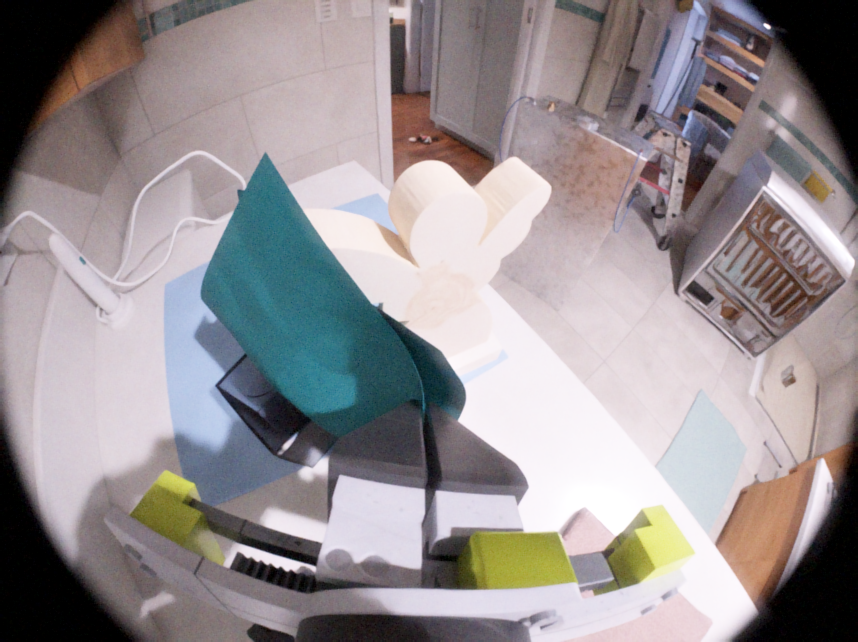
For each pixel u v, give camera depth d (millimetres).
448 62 1838
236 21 496
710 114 2302
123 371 262
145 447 219
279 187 106
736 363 1254
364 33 754
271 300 138
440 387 197
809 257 707
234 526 59
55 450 128
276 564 184
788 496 507
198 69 537
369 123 1062
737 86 1900
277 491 221
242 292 145
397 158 2118
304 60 725
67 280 238
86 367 238
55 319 196
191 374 269
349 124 1015
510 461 86
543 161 963
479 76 1715
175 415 242
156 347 286
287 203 107
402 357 124
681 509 209
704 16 1465
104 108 399
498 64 1538
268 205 112
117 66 224
